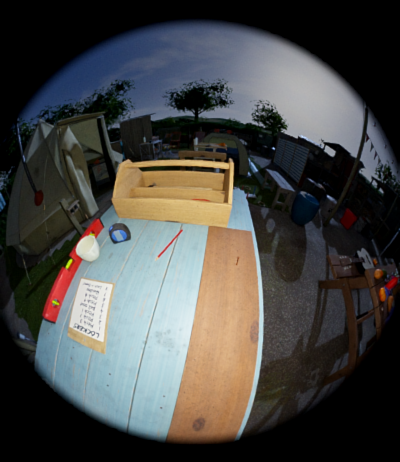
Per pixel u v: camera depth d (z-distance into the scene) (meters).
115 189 0.440
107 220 0.495
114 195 0.441
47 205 1.004
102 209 1.838
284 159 3.355
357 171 1.763
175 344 0.212
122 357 0.167
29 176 0.600
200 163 0.436
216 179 0.617
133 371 0.146
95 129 1.418
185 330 0.237
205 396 0.106
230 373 0.146
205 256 0.361
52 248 1.187
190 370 0.156
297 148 2.473
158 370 0.160
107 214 0.525
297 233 1.514
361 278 0.382
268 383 0.381
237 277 0.314
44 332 0.113
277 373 0.431
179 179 0.642
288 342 0.616
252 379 0.126
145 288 0.307
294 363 0.449
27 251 0.906
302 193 1.444
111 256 0.369
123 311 0.254
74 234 1.419
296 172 2.748
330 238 1.442
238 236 0.415
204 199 0.536
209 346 0.197
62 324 0.170
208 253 0.368
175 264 0.363
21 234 0.651
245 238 0.409
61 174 1.103
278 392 0.276
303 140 3.091
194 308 0.277
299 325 0.700
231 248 0.381
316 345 0.491
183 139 6.257
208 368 0.159
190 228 0.465
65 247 1.239
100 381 0.094
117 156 2.490
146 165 0.458
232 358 0.173
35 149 0.691
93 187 2.570
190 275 0.340
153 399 0.096
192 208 0.428
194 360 0.174
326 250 1.272
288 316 0.789
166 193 0.556
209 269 0.332
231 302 0.268
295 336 0.637
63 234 1.408
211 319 0.241
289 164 3.071
